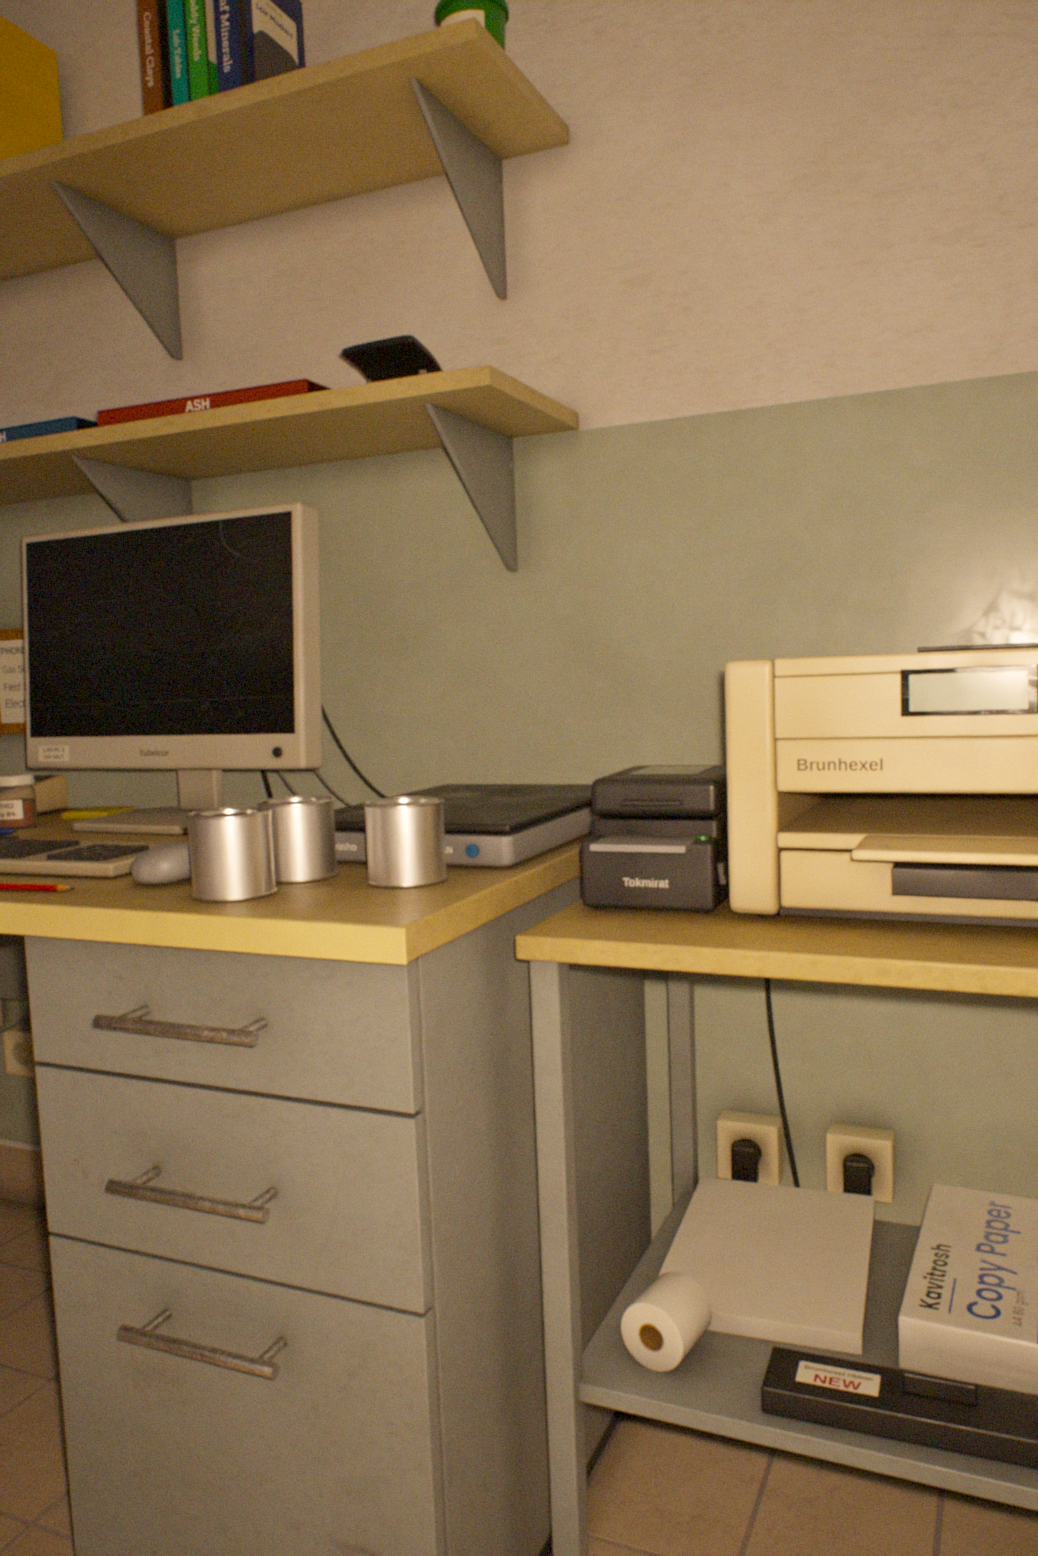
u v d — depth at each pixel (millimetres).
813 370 1380
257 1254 993
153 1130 1027
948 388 1321
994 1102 1383
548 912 1165
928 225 1312
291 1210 973
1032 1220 1224
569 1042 1033
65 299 1833
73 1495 1120
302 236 1645
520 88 1316
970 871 910
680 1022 1415
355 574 1668
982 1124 1391
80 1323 1091
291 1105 961
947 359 1318
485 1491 1031
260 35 1453
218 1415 1031
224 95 1339
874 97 1321
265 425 1398
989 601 1327
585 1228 1267
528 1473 1122
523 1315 1109
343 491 1662
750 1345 1105
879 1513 1238
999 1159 1387
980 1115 1391
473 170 1420
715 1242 1266
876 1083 1438
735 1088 1514
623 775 1132
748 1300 1148
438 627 1622
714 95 1393
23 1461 1375
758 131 1377
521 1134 1103
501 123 1397
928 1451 948
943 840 921
